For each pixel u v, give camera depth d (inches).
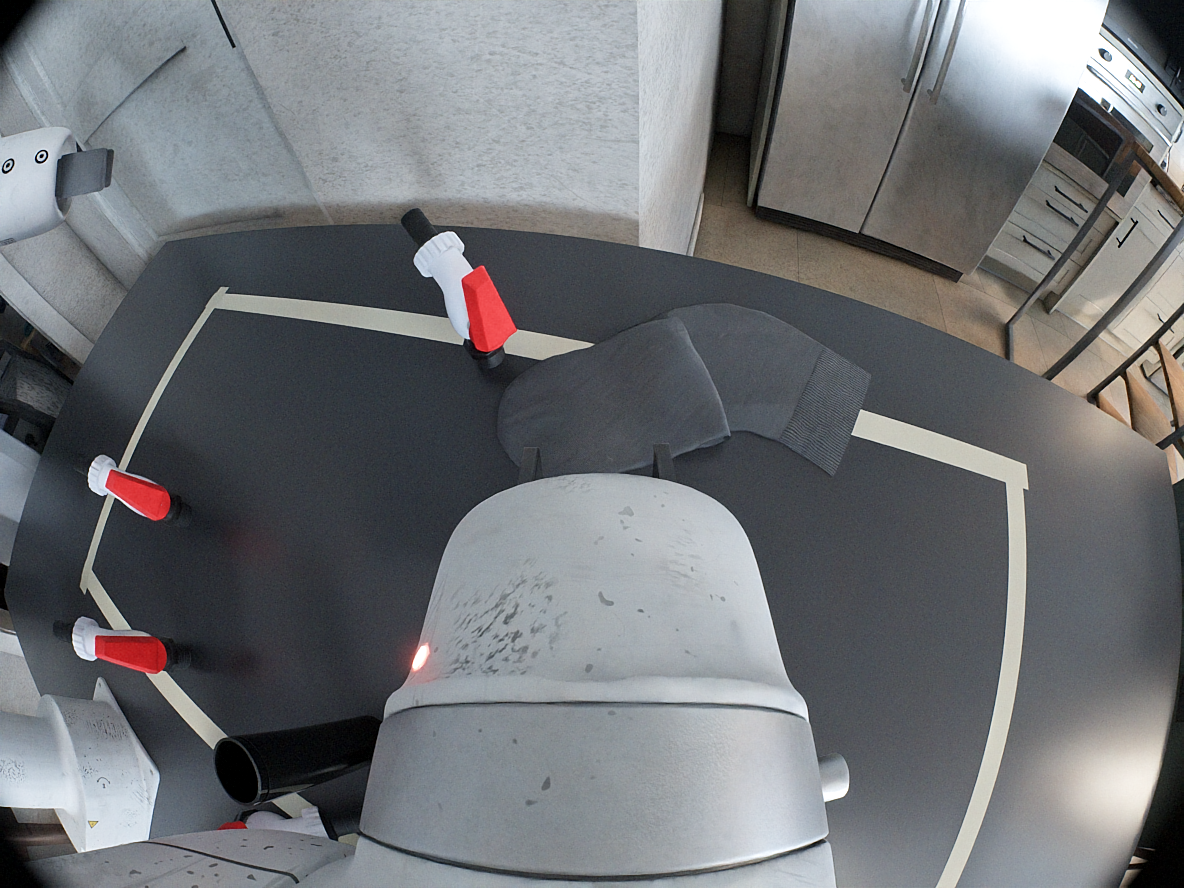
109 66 7.82
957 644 7.43
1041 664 6.54
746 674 2.29
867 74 30.19
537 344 11.84
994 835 4.65
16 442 13.05
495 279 13.10
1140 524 7.12
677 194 25.68
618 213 14.81
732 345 11.27
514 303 12.58
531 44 9.41
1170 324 19.88
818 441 9.93
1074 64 12.46
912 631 7.80
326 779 5.39
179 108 12.60
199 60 9.66
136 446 12.01
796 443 9.97
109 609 9.09
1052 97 18.03
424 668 2.60
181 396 12.72
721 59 51.67
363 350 12.40
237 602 9.26
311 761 5.11
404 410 11.32
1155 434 25.96
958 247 43.26
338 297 13.63
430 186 15.57
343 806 6.99
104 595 9.32
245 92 11.90
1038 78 17.54
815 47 30.16
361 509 10.20
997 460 9.21
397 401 11.47
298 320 13.42
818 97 35.54
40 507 11.41
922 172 37.27
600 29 8.61
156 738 7.24
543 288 12.75
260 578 9.54
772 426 10.20
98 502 11.08
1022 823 4.47
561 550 3.02
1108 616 6.33
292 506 10.37
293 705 8.09
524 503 3.51
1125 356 42.57
